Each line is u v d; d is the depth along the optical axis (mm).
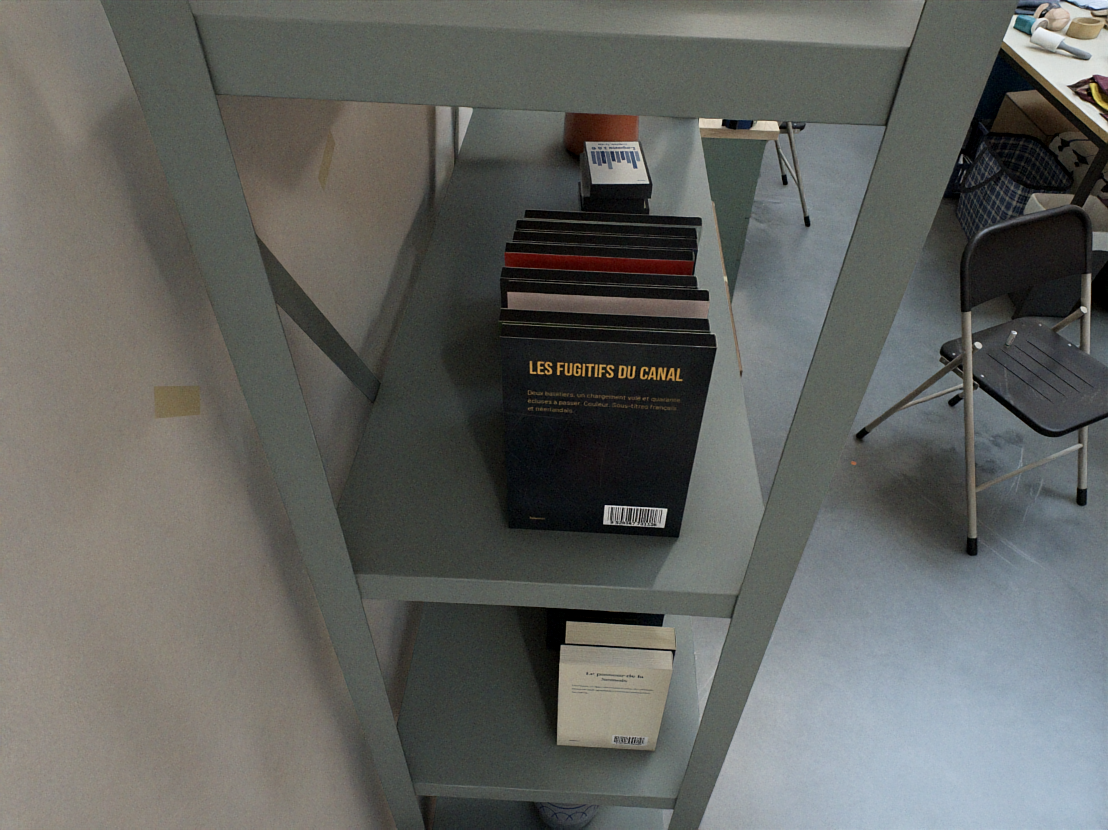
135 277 387
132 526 396
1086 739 1800
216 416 479
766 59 310
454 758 853
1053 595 2082
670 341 476
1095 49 3025
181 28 310
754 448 2451
